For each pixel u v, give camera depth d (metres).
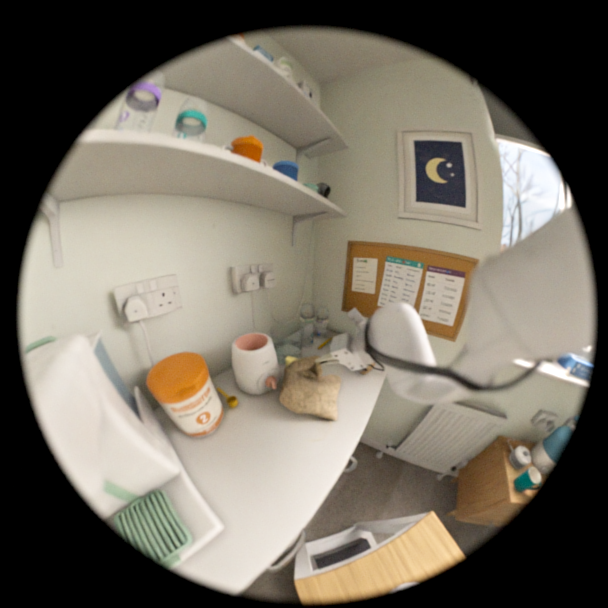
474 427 0.382
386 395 0.720
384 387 0.717
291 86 0.150
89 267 0.130
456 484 0.429
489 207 0.258
